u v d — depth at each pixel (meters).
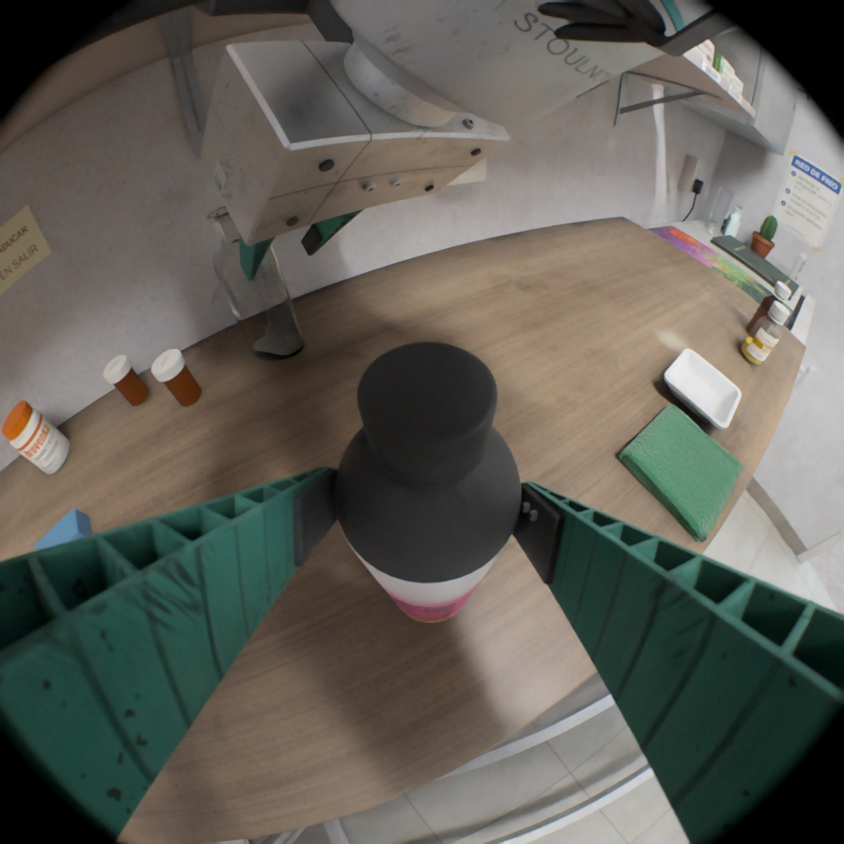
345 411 0.330
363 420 0.059
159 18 0.069
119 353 0.358
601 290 0.450
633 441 0.280
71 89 0.095
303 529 0.070
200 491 0.282
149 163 0.230
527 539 0.084
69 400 0.342
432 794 0.637
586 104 0.404
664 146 0.548
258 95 0.070
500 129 0.138
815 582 0.781
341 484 0.084
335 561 0.245
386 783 0.147
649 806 0.480
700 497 0.239
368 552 0.079
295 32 0.196
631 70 0.328
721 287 0.488
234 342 0.409
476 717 0.174
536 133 0.426
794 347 0.387
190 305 0.381
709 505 0.233
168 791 0.119
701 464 0.259
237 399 0.348
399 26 0.050
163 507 0.272
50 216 0.190
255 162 0.091
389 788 0.144
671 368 0.318
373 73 0.081
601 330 0.392
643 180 0.614
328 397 0.342
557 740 0.710
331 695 0.186
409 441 0.054
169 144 0.228
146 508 0.271
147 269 0.314
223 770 0.142
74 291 0.266
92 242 0.247
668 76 0.269
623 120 0.454
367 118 0.092
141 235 0.282
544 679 0.185
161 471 0.296
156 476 0.293
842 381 0.578
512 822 0.549
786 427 0.866
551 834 0.498
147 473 0.295
